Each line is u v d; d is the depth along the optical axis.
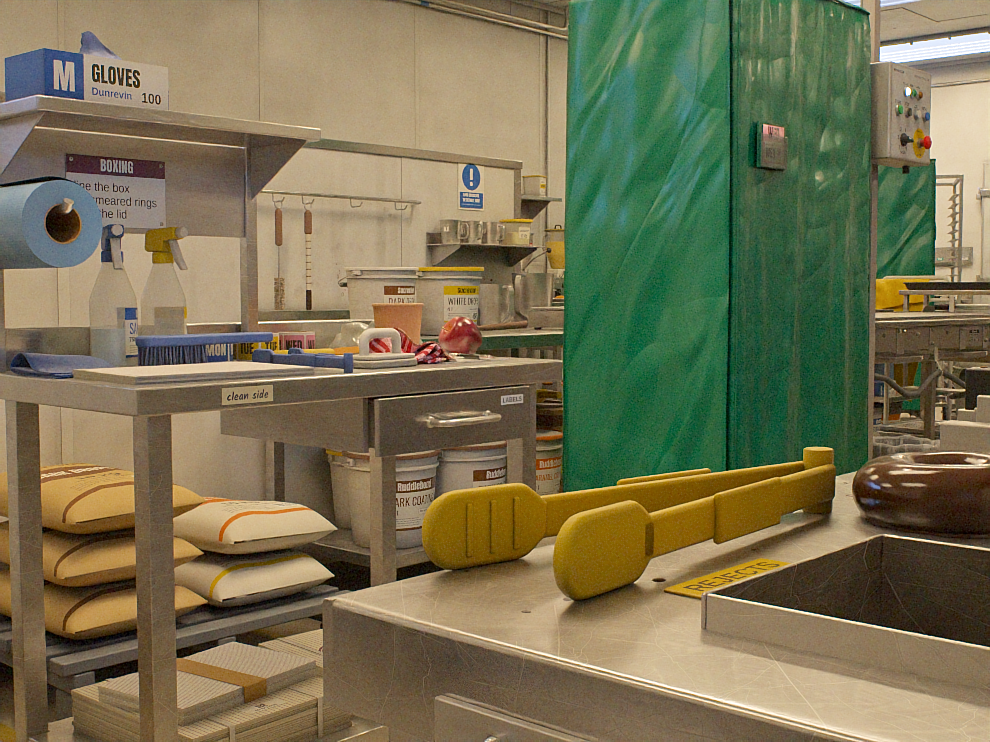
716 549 0.528
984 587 0.473
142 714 1.745
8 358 2.004
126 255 3.308
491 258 4.378
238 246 3.576
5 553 2.841
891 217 7.520
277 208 3.585
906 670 0.357
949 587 0.482
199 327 2.273
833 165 3.351
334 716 2.027
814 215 3.290
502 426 2.188
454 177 4.221
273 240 3.668
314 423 2.082
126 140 2.115
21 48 5.887
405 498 3.397
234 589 2.927
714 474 0.580
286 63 7.058
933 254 7.496
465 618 0.418
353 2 7.406
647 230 3.170
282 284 3.604
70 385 1.767
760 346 3.110
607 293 3.275
